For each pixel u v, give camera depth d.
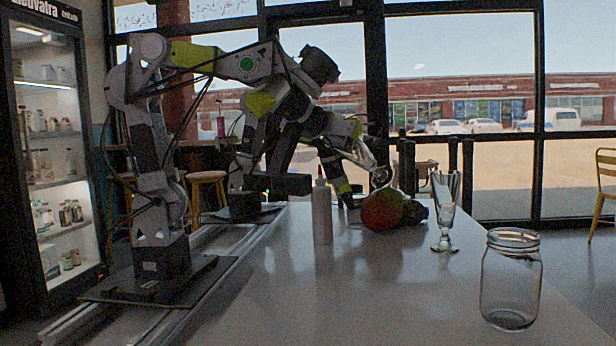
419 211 0.925
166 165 0.565
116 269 2.693
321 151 0.904
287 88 0.517
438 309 0.508
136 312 0.534
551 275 2.190
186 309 0.483
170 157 0.565
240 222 0.939
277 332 0.473
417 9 2.978
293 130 0.556
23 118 1.724
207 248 0.843
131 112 0.527
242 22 3.174
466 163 2.015
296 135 0.562
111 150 3.224
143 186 0.535
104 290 0.518
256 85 0.561
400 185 2.430
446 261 0.688
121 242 3.412
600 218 3.046
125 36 3.326
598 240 2.734
